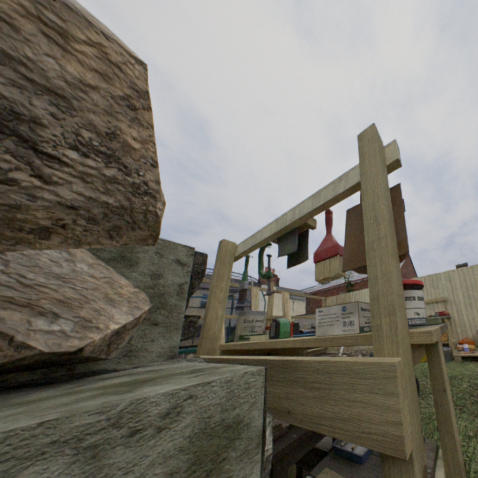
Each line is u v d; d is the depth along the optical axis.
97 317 0.104
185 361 0.163
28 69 0.054
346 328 0.358
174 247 0.186
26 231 0.057
